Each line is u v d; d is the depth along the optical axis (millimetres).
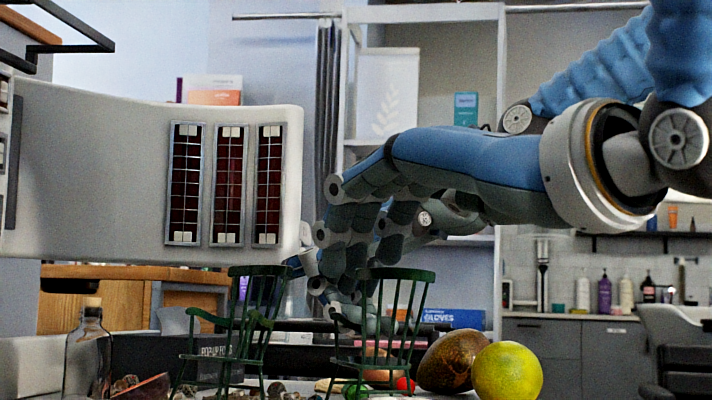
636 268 6160
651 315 4247
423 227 1099
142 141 1222
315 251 1118
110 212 1194
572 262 6232
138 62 6111
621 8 3830
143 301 2401
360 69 3841
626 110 639
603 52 1037
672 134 551
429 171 702
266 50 4191
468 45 6515
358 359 862
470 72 6493
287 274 842
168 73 6068
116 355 1103
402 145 721
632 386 5696
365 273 818
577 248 6236
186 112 1244
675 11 542
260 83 4180
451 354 1119
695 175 553
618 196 601
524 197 628
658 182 601
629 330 5732
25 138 1125
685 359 3954
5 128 1042
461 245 3894
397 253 857
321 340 1616
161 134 1234
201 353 1089
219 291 2808
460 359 1114
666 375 3938
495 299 3544
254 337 1414
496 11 3662
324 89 4034
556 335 5801
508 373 952
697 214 6139
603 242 6212
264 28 4204
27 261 1772
